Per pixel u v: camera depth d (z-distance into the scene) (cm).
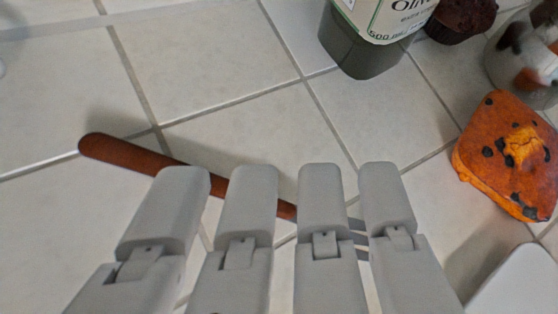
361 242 22.9
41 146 20.0
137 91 23.2
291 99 26.7
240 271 7.8
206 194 10.7
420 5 23.5
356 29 24.9
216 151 23.1
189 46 25.8
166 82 24.0
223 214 9.5
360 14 23.8
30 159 19.6
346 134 27.0
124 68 23.5
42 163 19.8
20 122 20.2
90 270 18.3
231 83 25.6
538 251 26.1
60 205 19.1
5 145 19.6
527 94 33.2
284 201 21.7
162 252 8.5
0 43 21.8
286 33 29.4
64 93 21.6
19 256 17.8
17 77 21.2
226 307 6.9
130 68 23.7
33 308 17.1
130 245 8.4
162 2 25.7
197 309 6.8
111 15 24.4
